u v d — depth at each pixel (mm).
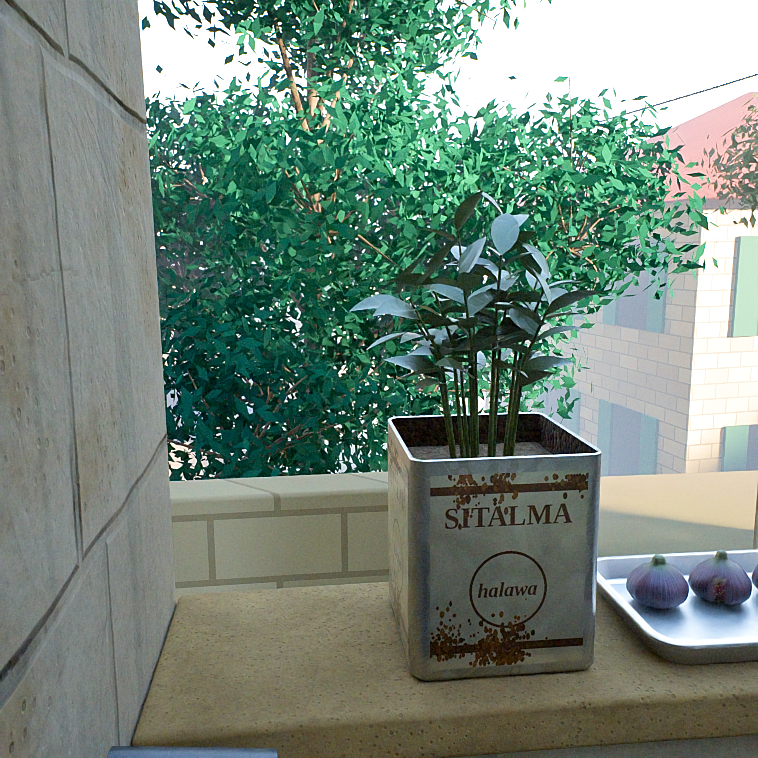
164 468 681
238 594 733
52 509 370
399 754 547
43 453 359
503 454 646
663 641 596
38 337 357
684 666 604
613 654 621
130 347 554
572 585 579
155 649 621
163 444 679
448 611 570
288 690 574
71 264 414
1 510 308
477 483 555
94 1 488
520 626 579
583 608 583
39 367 357
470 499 557
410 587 574
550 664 588
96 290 464
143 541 582
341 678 588
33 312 351
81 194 439
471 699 560
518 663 585
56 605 374
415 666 580
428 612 569
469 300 580
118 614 498
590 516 571
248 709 551
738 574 695
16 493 324
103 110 499
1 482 308
